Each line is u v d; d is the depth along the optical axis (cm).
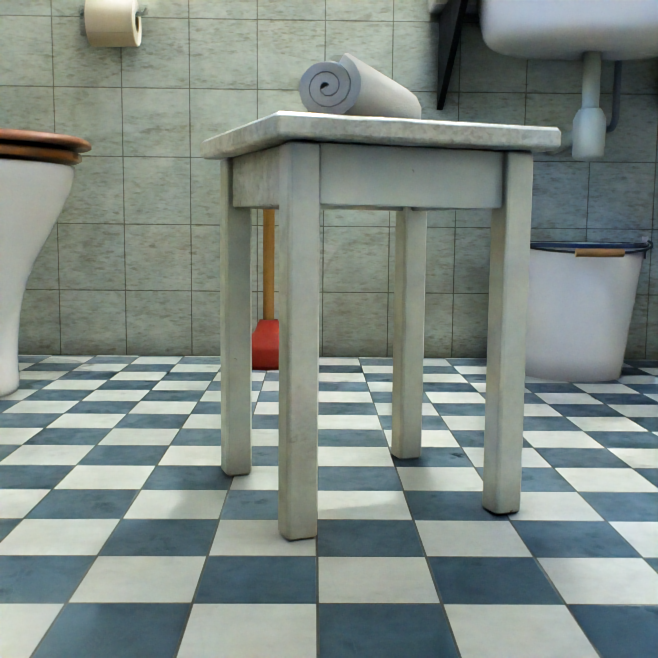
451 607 69.4
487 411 92.0
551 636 64.6
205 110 194.0
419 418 112.7
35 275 197.7
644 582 74.7
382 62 193.4
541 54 170.1
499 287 89.0
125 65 192.5
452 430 129.6
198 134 194.6
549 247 167.4
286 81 193.5
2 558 78.6
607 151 196.5
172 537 84.2
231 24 191.9
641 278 200.0
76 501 94.8
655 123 195.9
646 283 200.2
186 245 197.4
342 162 81.3
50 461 110.6
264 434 125.9
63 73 192.5
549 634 65.0
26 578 74.2
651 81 194.8
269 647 62.5
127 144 194.6
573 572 76.7
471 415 140.1
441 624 66.4
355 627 65.7
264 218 183.3
